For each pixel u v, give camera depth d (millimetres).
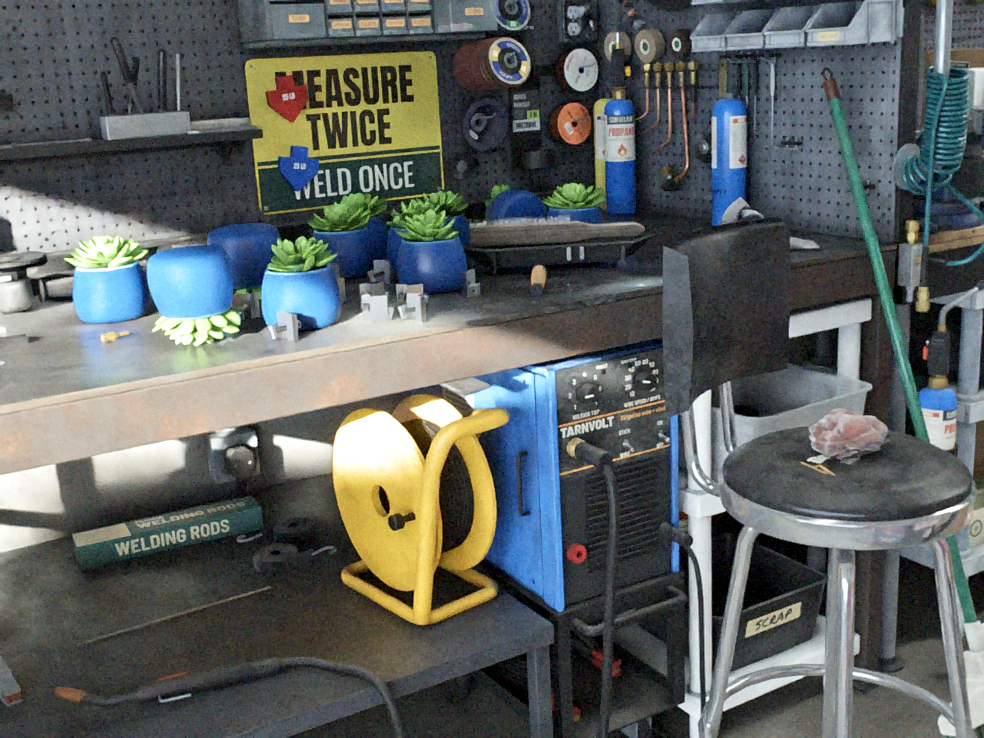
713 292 1748
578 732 2096
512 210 2314
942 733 2042
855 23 2042
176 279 1600
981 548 2605
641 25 2698
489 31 2700
